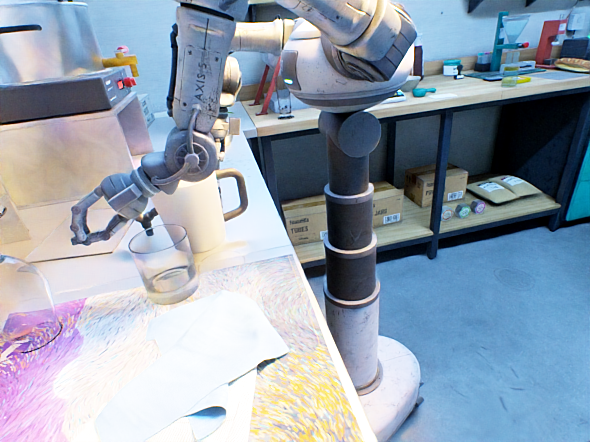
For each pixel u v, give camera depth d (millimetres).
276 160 2202
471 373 1392
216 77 387
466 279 1876
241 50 812
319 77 616
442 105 1570
